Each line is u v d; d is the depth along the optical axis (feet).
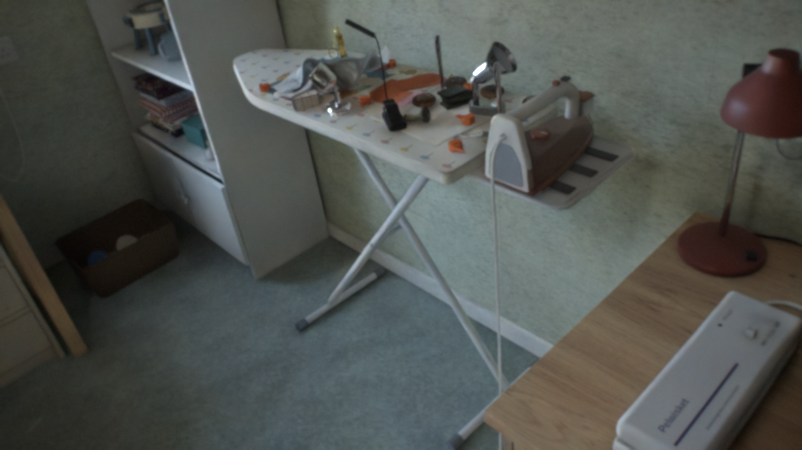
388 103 4.530
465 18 5.000
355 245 8.175
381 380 6.360
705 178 4.107
